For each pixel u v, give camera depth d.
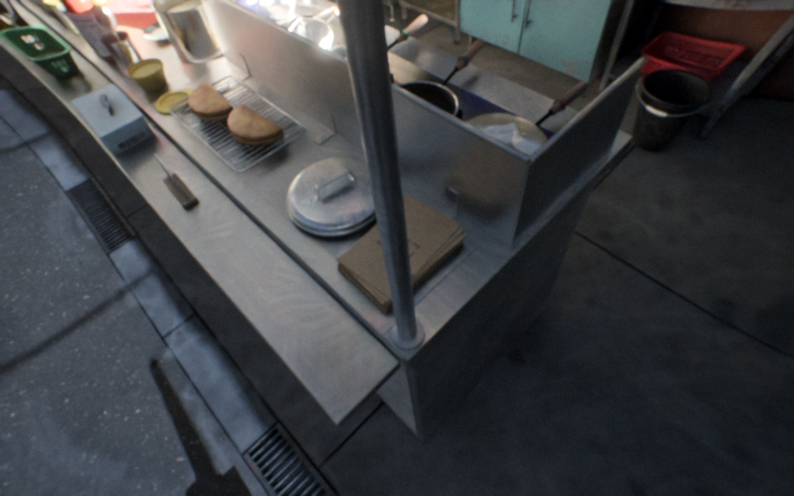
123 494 1.385
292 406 1.505
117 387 1.600
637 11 2.196
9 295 1.900
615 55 2.173
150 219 2.103
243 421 1.488
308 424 1.464
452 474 1.336
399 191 0.423
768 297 1.593
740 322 1.543
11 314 1.840
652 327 1.559
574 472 1.308
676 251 1.740
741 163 1.990
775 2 1.713
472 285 0.751
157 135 1.146
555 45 2.250
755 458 1.309
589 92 2.396
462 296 0.740
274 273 0.846
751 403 1.389
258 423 1.480
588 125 0.713
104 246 2.025
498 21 2.418
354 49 0.303
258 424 1.478
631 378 1.459
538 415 1.417
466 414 1.439
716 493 1.261
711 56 2.259
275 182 0.948
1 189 2.320
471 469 1.340
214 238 0.913
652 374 1.460
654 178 1.982
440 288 0.753
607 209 1.898
